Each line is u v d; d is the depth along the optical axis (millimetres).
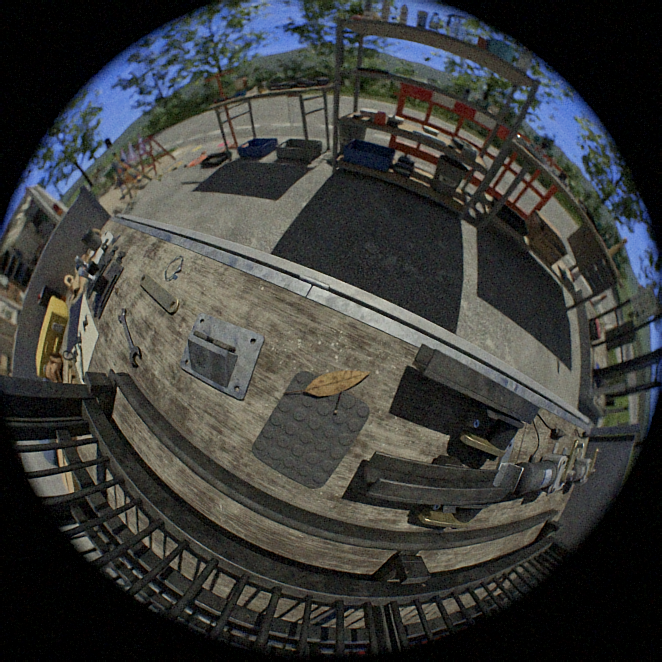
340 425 280
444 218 1251
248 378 299
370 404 294
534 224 898
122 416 254
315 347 323
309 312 342
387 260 1089
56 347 249
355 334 330
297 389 298
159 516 117
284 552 184
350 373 302
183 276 370
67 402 116
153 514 116
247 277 365
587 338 782
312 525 184
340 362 315
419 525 204
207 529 150
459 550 151
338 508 230
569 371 818
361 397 297
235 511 217
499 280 1082
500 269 1117
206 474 201
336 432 276
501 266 1128
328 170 1419
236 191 1339
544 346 912
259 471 252
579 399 683
